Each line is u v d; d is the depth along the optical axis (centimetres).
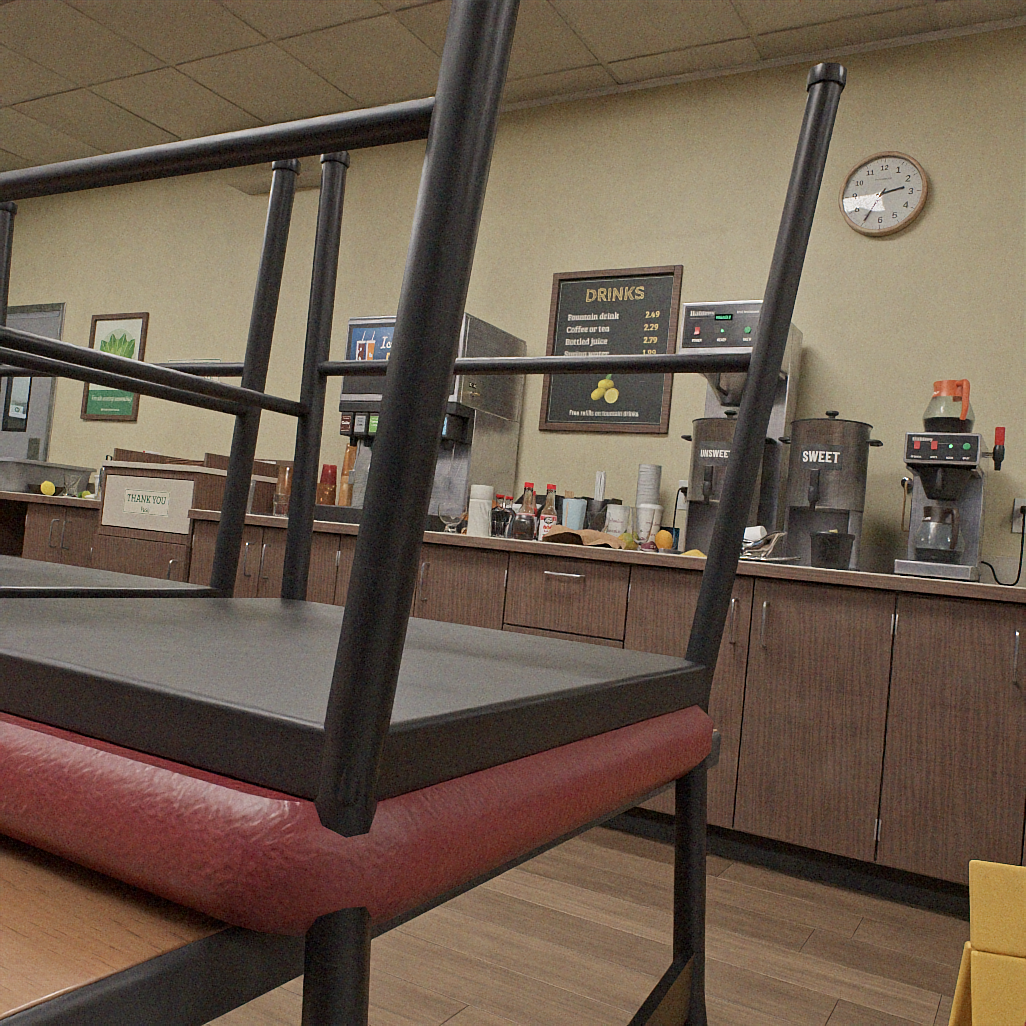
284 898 30.4
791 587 276.9
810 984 203.9
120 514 428.5
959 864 249.6
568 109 411.2
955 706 253.1
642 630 298.5
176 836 31.9
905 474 331.6
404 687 40.8
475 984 188.9
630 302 388.6
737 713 281.7
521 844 39.8
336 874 30.8
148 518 419.1
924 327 332.4
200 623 57.2
